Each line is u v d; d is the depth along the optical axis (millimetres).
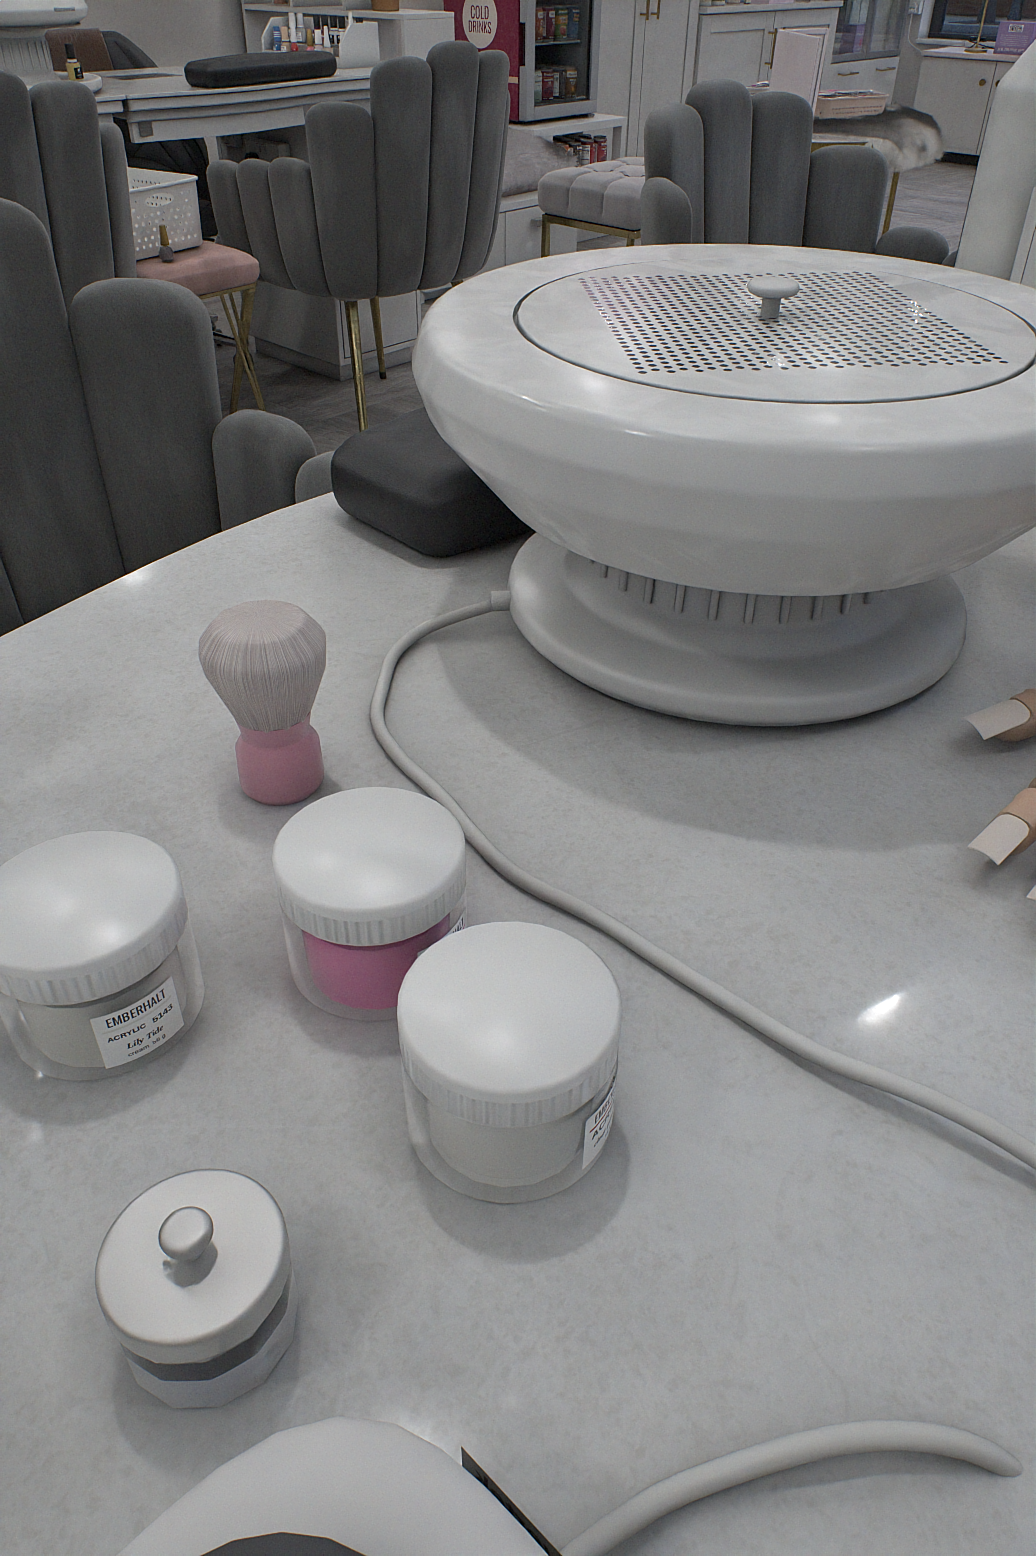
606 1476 247
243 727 418
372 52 2958
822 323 470
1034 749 471
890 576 415
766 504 368
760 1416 257
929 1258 288
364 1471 192
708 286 519
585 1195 302
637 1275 284
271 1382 262
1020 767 460
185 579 590
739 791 446
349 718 486
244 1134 317
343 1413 257
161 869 333
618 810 436
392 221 2359
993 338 454
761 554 392
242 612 403
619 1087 330
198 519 1138
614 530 406
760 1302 279
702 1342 270
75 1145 313
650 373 414
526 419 395
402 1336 271
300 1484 189
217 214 2531
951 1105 312
